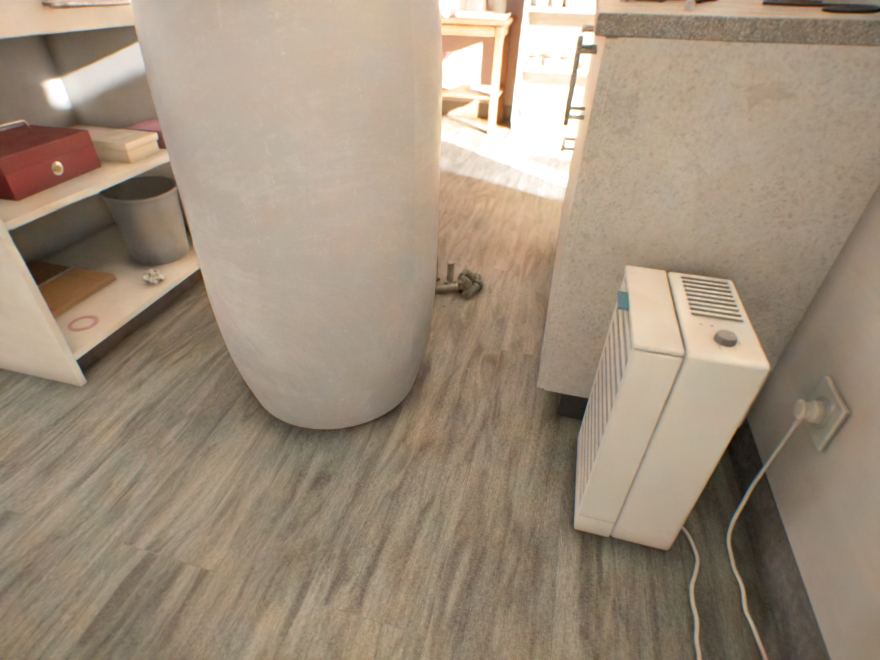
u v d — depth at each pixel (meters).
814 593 0.730
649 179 0.830
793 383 0.883
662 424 0.739
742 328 0.710
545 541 0.918
